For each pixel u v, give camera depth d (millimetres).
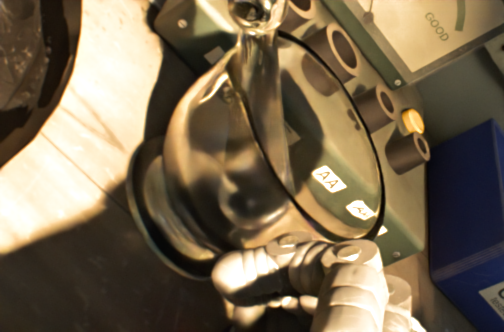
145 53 395
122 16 391
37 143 298
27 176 286
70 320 273
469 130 700
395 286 189
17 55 306
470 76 721
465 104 741
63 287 277
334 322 143
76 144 319
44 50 323
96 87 348
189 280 346
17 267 261
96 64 355
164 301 324
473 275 583
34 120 297
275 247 182
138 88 377
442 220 630
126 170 342
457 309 613
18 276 260
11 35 308
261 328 207
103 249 306
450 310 600
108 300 295
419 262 590
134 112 366
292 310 200
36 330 256
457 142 698
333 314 146
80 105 332
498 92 731
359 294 153
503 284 589
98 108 343
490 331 628
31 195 283
